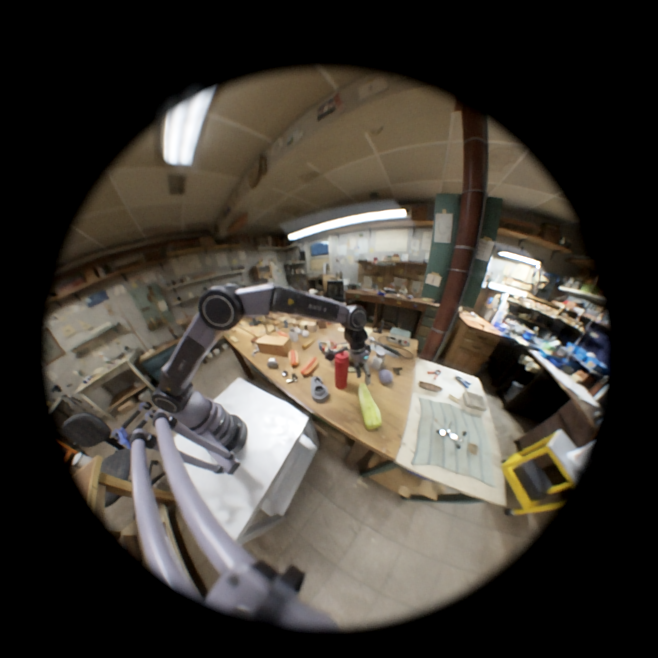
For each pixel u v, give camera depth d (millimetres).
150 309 1227
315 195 1229
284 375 574
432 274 544
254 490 291
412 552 263
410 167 587
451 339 1463
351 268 2384
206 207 916
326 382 545
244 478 319
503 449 544
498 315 961
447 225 378
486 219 256
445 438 302
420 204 1151
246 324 1180
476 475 183
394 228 1562
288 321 1122
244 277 2498
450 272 448
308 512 536
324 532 434
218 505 226
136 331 1119
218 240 1686
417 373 570
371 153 522
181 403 242
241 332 1062
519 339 718
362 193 1164
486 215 246
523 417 658
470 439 272
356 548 344
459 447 258
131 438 65
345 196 1259
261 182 656
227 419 392
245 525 200
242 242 2135
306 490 656
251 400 622
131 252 735
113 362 792
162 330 1485
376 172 748
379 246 1859
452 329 1355
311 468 787
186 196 602
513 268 796
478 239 304
